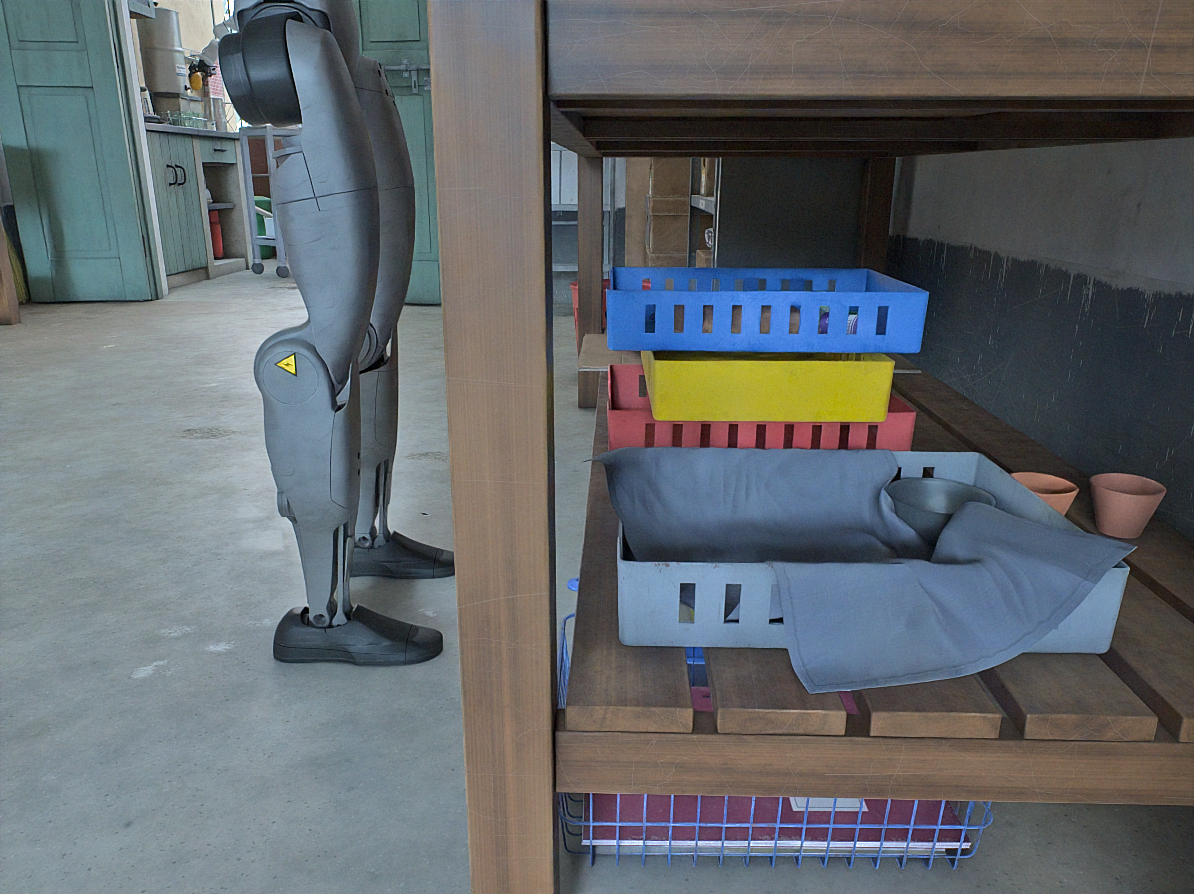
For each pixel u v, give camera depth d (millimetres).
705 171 2773
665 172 3148
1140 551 845
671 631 663
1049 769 599
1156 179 1120
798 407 1009
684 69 476
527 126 470
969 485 879
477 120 470
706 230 2949
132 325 3433
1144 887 730
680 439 1186
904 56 471
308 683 1020
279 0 929
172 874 741
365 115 1080
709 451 910
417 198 3820
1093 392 1262
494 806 602
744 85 478
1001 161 1576
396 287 1161
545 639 563
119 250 3966
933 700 603
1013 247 1525
